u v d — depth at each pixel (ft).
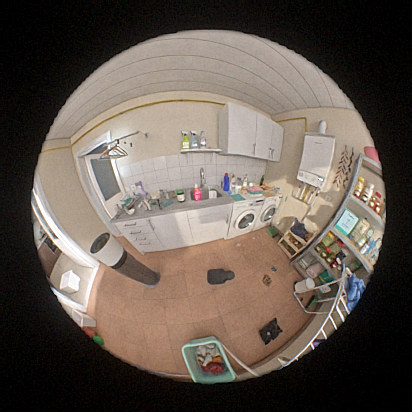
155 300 1.937
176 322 1.338
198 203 3.042
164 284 2.633
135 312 1.192
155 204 3.024
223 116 2.460
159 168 3.486
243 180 4.803
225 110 2.181
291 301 1.364
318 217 2.214
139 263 2.116
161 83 1.007
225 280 2.757
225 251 4.236
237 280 2.861
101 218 3.370
